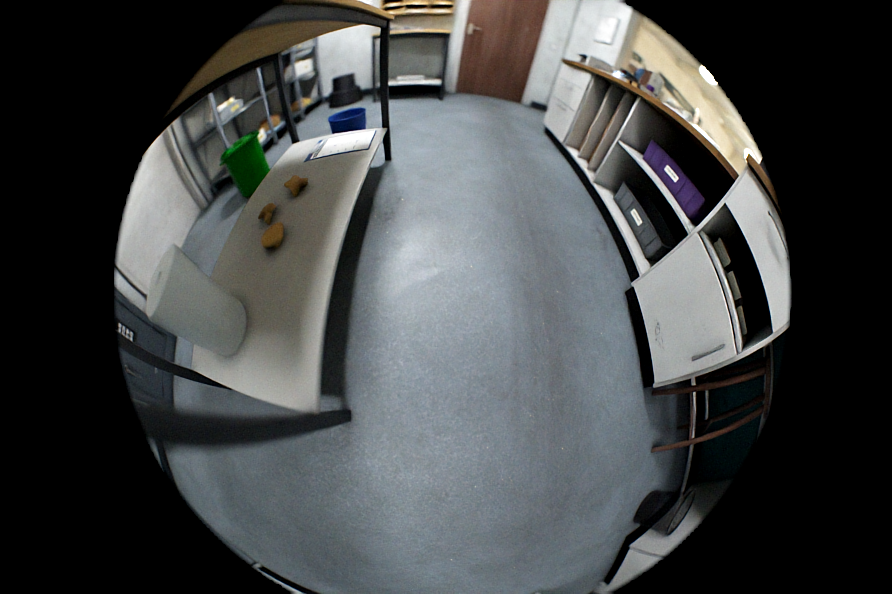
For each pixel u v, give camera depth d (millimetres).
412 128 1296
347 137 811
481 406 608
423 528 397
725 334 256
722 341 265
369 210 887
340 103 1553
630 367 697
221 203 876
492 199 992
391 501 437
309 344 421
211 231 765
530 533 390
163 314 125
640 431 568
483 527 411
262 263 488
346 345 640
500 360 675
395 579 232
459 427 574
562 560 280
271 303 445
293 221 563
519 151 1280
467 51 1378
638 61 1104
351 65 1350
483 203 971
